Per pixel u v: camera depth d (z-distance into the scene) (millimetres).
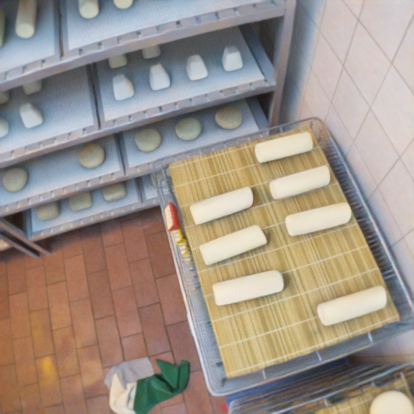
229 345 762
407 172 762
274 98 1212
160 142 1407
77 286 1764
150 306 1702
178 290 1727
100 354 1616
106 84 1187
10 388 1558
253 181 928
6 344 1652
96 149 1396
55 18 915
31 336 1665
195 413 1485
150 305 1704
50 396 1539
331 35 906
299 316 778
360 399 784
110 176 1383
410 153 731
